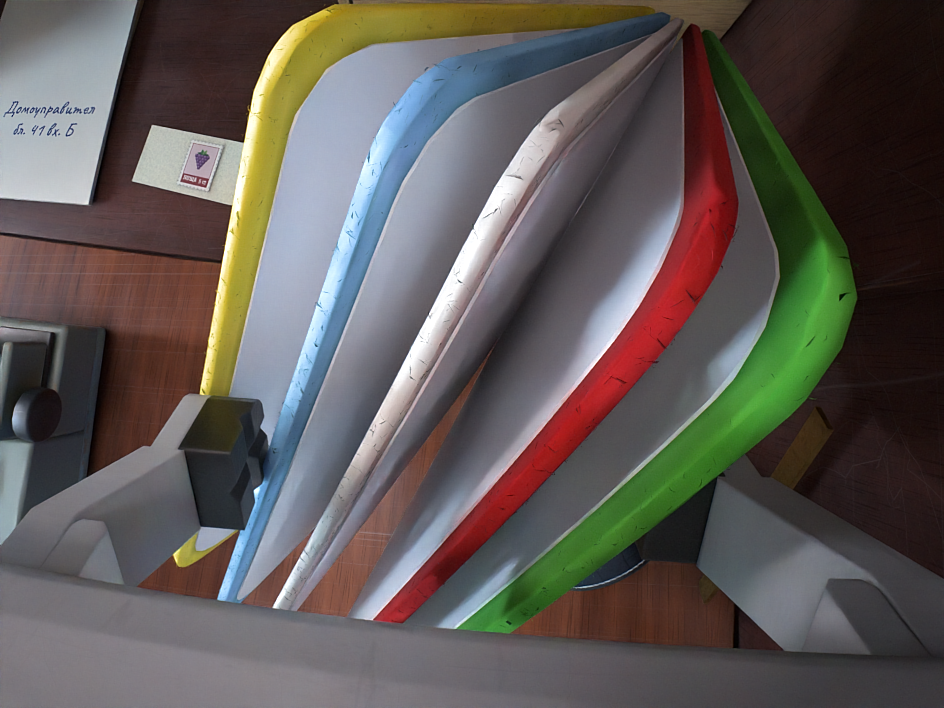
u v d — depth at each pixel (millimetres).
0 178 486
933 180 174
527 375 105
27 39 525
